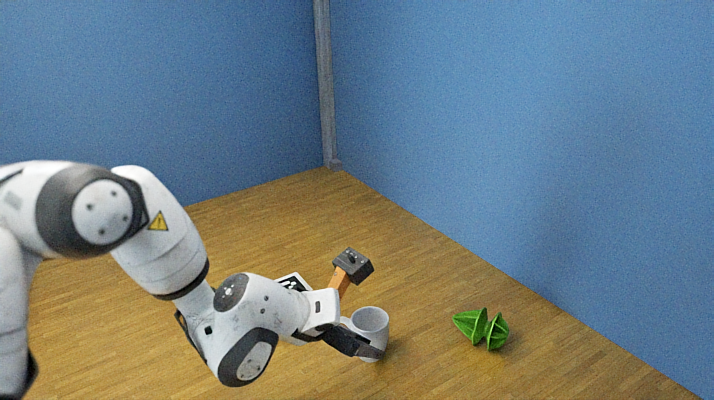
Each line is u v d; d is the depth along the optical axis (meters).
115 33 1.528
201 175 1.839
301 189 1.938
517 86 1.246
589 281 1.236
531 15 1.159
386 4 1.560
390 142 1.747
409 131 1.644
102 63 1.539
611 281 1.185
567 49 1.111
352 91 1.852
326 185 1.960
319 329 0.920
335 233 1.669
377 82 1.711
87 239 0.566
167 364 1.207
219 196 1.907
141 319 1.342
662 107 0.984
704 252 0.998
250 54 1.771
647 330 1.147
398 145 1.714
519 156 1.302
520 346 1.225
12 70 1.428
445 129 1.501
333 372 1.171
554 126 1.192
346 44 1.798
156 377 1.174
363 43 1.714
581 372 1.154
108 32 1.517
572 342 1.232
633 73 1.010
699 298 1.031
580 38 1.079
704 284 1.015
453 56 1.392
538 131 1.232
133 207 0.611
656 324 1.124
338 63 1.876
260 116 1.878
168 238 0.713
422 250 1.574
